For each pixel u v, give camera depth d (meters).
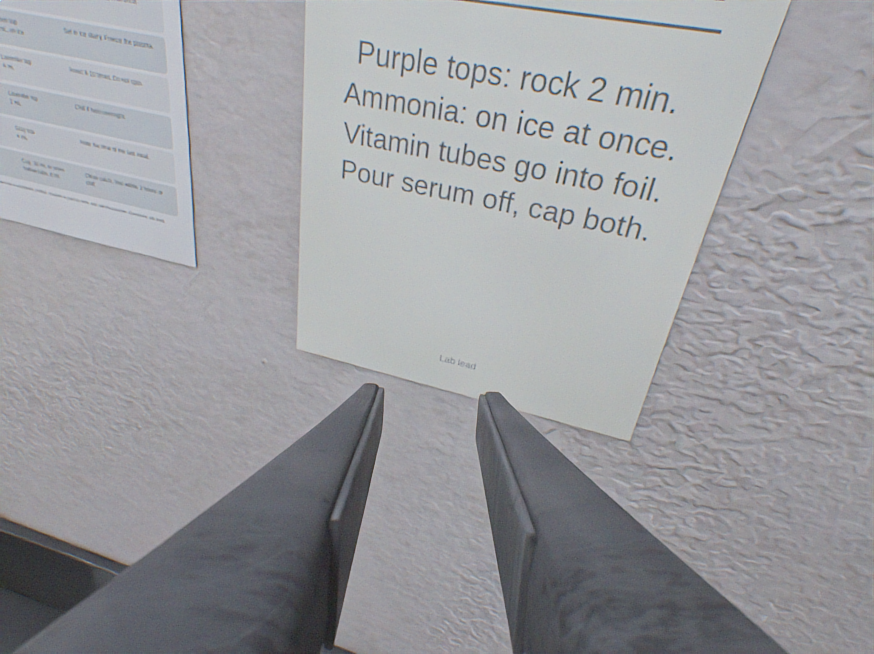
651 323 0.297
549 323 0.313
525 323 0.318
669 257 0.281
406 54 0.279
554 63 0.262
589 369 0.318
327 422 0.090
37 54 0.339
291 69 0.300
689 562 0.351
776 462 0.309
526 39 0.261
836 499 0.308
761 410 0.300
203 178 0.342
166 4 0.304
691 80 0.249
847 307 0.269
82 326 0.422
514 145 0.281
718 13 0.237
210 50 0.308
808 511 0.315
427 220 0.310
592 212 0.283
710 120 0.253
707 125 0.254
